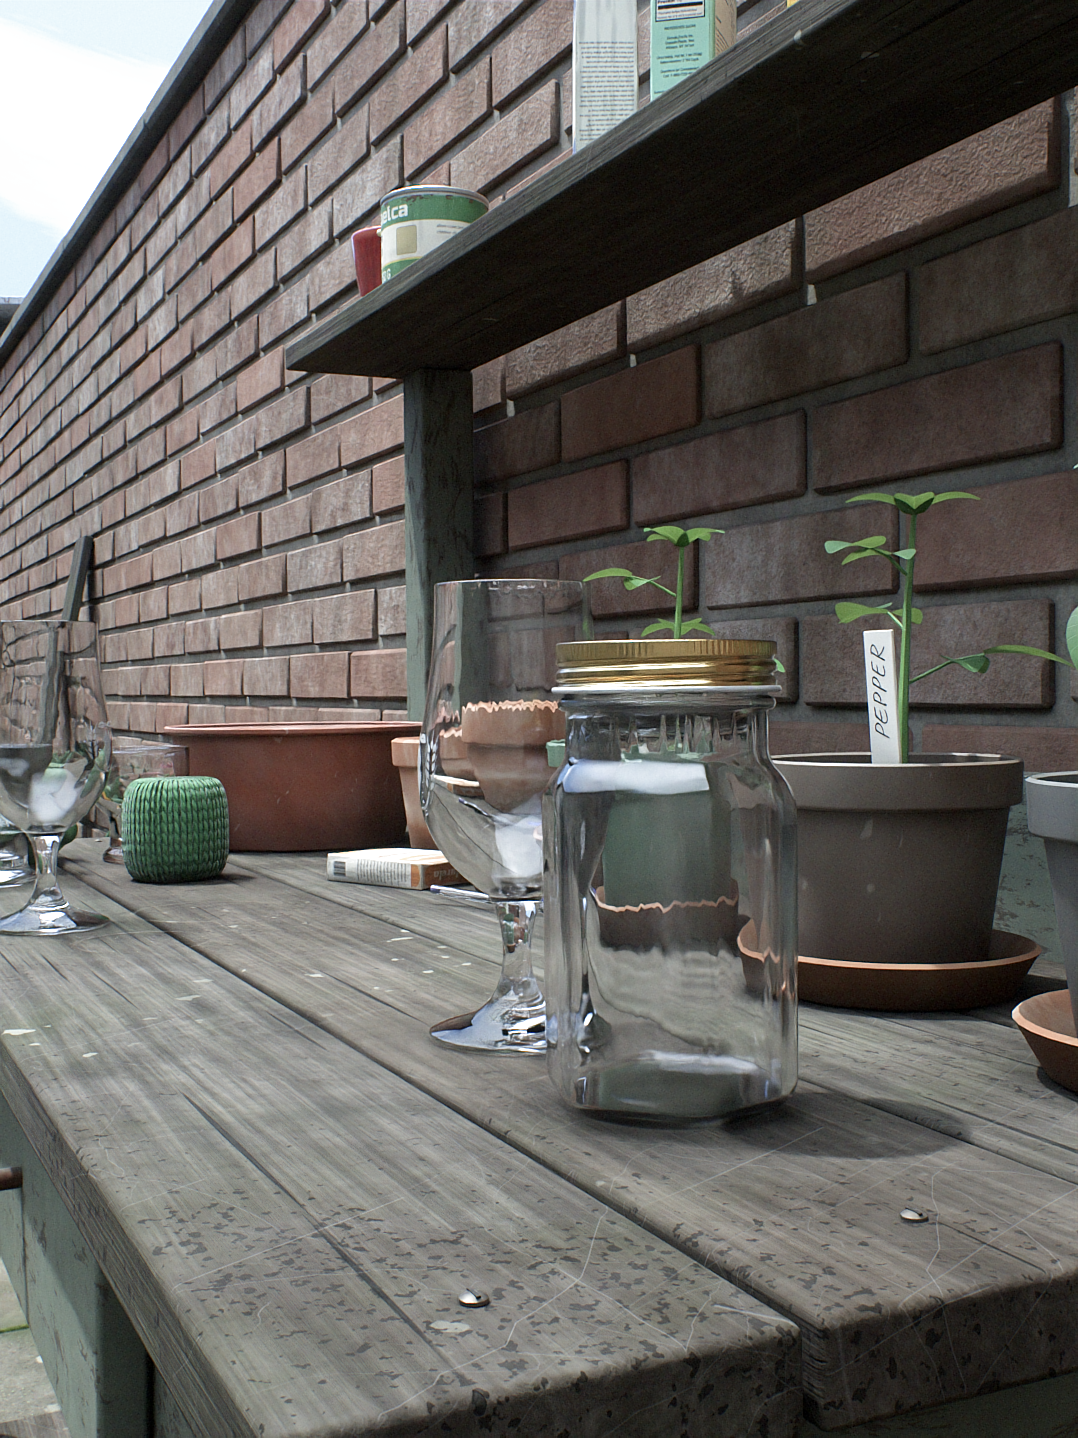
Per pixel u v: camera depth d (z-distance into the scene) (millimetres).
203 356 2658
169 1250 399
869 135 924
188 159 2709
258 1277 380
